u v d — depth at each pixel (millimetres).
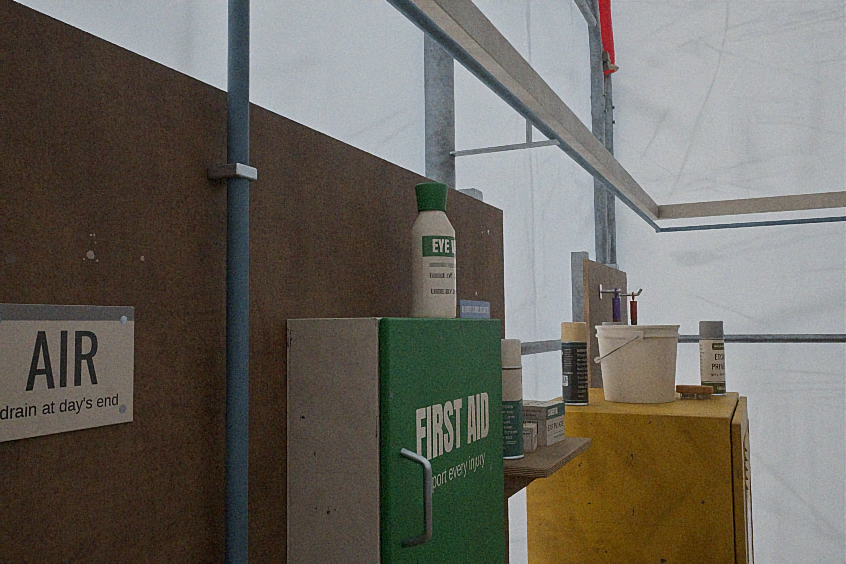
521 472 1186
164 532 670
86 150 608
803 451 3954
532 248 3048
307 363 837
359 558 796
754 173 4125
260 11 1423
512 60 1685
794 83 4061
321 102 1607
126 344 634
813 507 3920
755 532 4032
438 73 2054
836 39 3984
